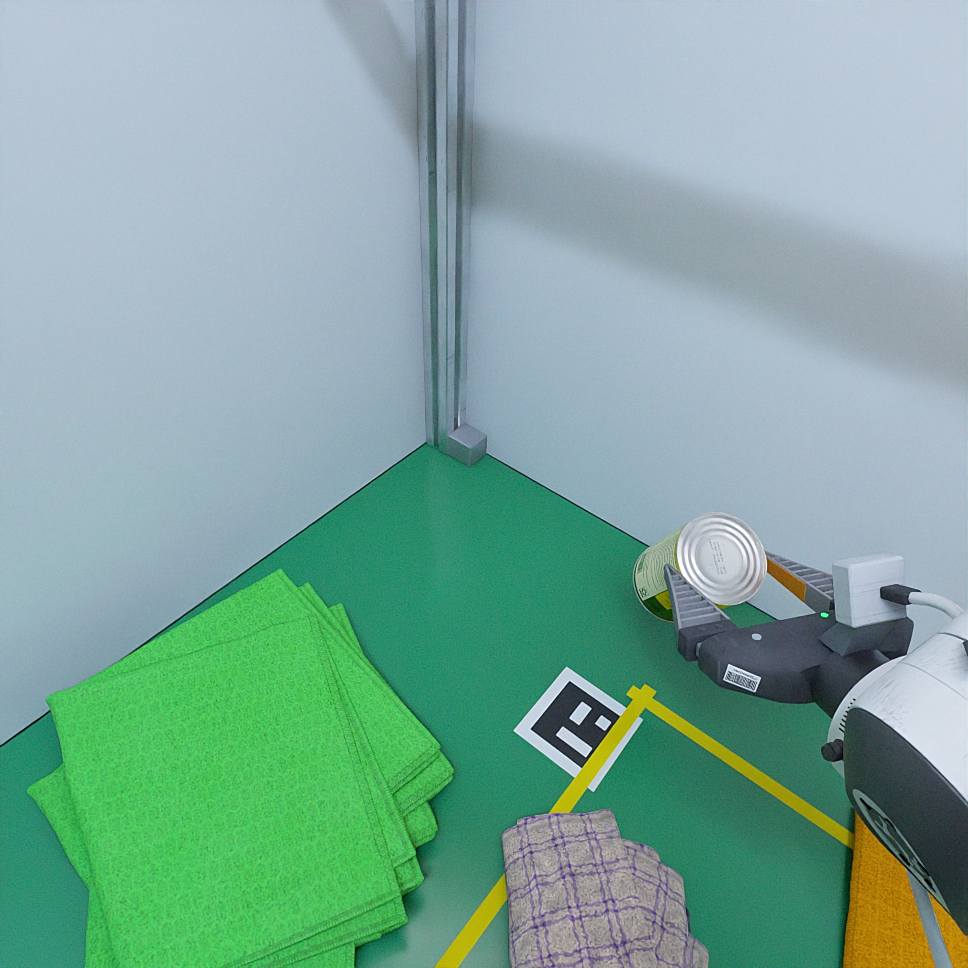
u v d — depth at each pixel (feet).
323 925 1.615
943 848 0.773
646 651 2.426
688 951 1.655
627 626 2.498
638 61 1.817
